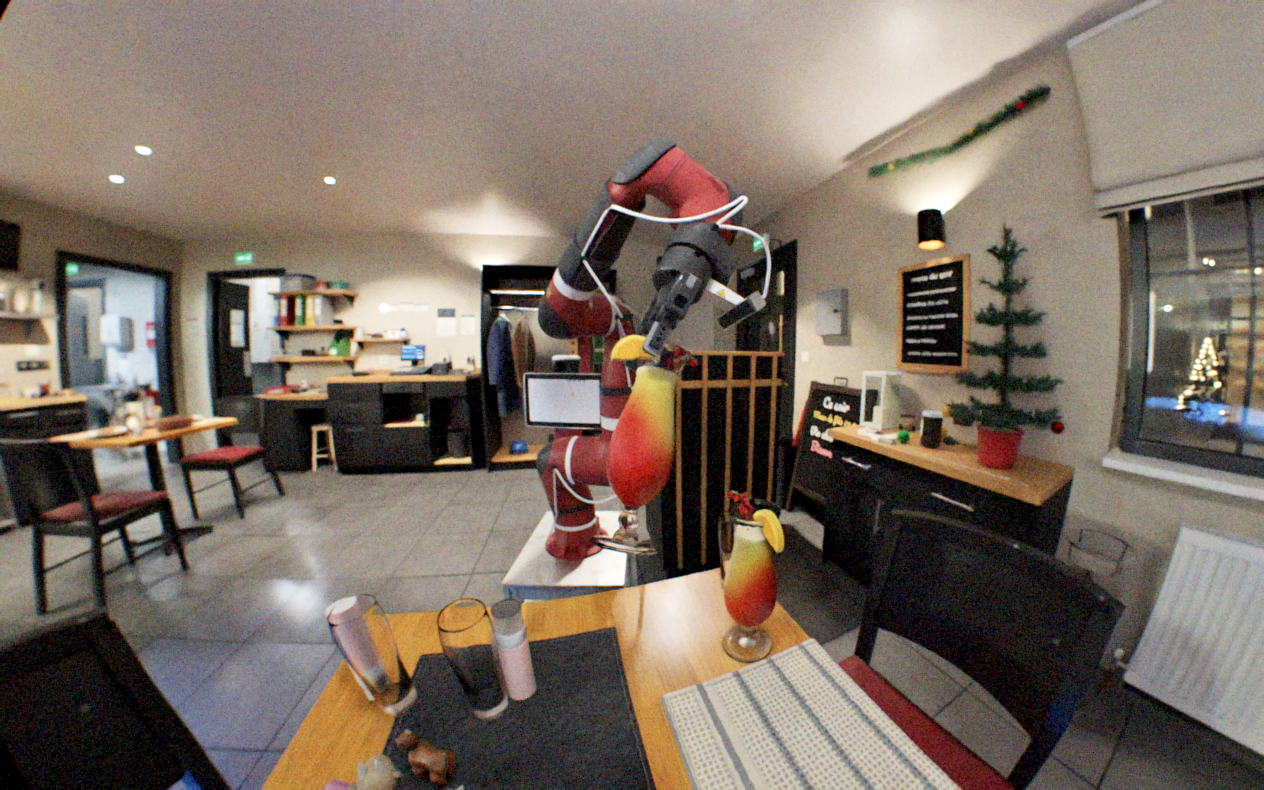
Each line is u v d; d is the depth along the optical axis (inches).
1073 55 28.53
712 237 17.83
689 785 9.21
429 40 33.73
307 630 32.09
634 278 150.59
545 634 16.62
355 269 101.88
